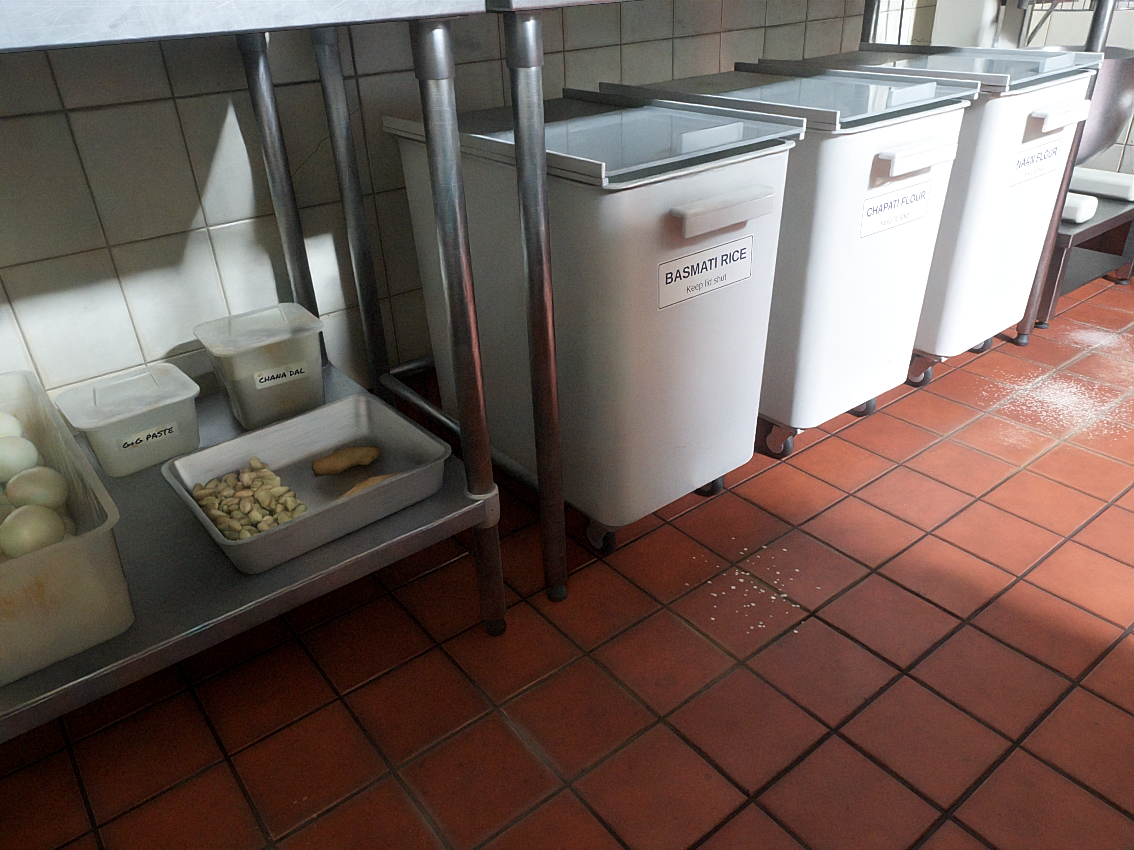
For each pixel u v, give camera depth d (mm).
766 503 1578
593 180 1058
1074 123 1781
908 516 1526
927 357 1902
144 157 1315
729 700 1169
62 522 984
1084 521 1495
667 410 1302
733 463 1477
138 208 1336
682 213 1107
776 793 1038
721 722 1136
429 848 993
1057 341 2158
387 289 1662
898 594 1345
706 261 1223
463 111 1620
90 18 674
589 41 1737
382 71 1495
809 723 1129
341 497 1132
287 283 1530
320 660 1268
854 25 2225
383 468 1243
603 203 1082
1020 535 1465
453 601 1373
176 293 1418
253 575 1037
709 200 1146
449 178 953
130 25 692
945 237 1745
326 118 1465
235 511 1105
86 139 1259
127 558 1078
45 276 1291
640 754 1096
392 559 1100
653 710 1161
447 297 1027
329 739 1138
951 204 1711
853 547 1454
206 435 1355
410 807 1042
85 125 1252
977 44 2242
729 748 1099
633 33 1798
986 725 1118
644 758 1091
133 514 1165
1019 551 1427
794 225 1434
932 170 1503
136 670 932
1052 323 2254
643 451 1304
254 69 1304
